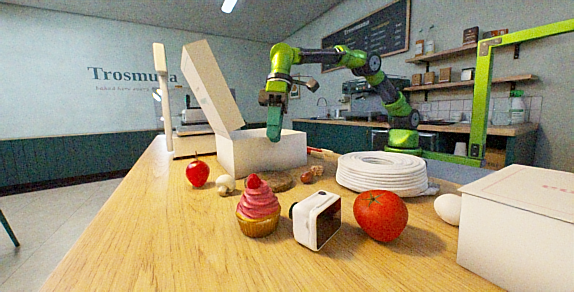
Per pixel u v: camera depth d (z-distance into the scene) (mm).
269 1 2943
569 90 1345
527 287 162
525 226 160
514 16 1527
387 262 209
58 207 2319
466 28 1777
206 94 442
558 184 200
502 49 1597
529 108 1499
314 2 3013
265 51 4724
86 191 2783
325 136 2716
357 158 427
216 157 715
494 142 1663
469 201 191
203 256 227
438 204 275
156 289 186
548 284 152
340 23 3050
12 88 2853
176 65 3840
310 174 438
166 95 768
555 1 1362
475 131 613
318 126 2830
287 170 535
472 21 1738
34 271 1365
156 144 1065
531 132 1380
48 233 1807
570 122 1352
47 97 3031
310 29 3696
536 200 169
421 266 202
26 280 1292
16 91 2874
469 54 1775
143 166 626
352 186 373
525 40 514
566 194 178
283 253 227
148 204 362
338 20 3080
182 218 310
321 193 267
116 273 207
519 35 520
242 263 214
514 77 1412
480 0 1683
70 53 3111
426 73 1957
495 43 558
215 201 365
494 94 1660
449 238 243
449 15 1875
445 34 1915
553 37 1382
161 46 682
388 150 788
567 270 144
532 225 157
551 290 151
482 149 606
